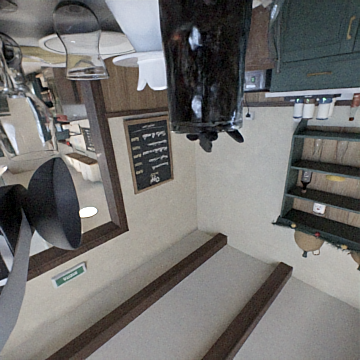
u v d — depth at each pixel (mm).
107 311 2331
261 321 2125
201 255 2830
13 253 59
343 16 1230
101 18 330
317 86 1417
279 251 2629
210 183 3087
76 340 1915
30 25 339
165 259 3024
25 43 434
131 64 294
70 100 4723
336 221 2044
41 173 74
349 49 1251
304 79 1452
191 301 2381
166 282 2453
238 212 2891
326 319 2103
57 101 5058
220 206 3094
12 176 6293
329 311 2176
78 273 2252
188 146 2971
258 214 2672
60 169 97
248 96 2279
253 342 1951
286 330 2030
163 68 270
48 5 276
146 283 2652
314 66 1391
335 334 1971
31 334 2120
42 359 1930
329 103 1514
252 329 2016
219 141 2733
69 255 2167
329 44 1307
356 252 1706
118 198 2393
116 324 2059
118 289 2594
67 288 2260
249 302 2163
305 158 2061
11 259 60
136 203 2601
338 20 1246
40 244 3536
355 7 1180
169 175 2843
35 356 1957
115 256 2589
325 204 1835
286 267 2558
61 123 6035
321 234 1917
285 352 1861
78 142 6418
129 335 2079
